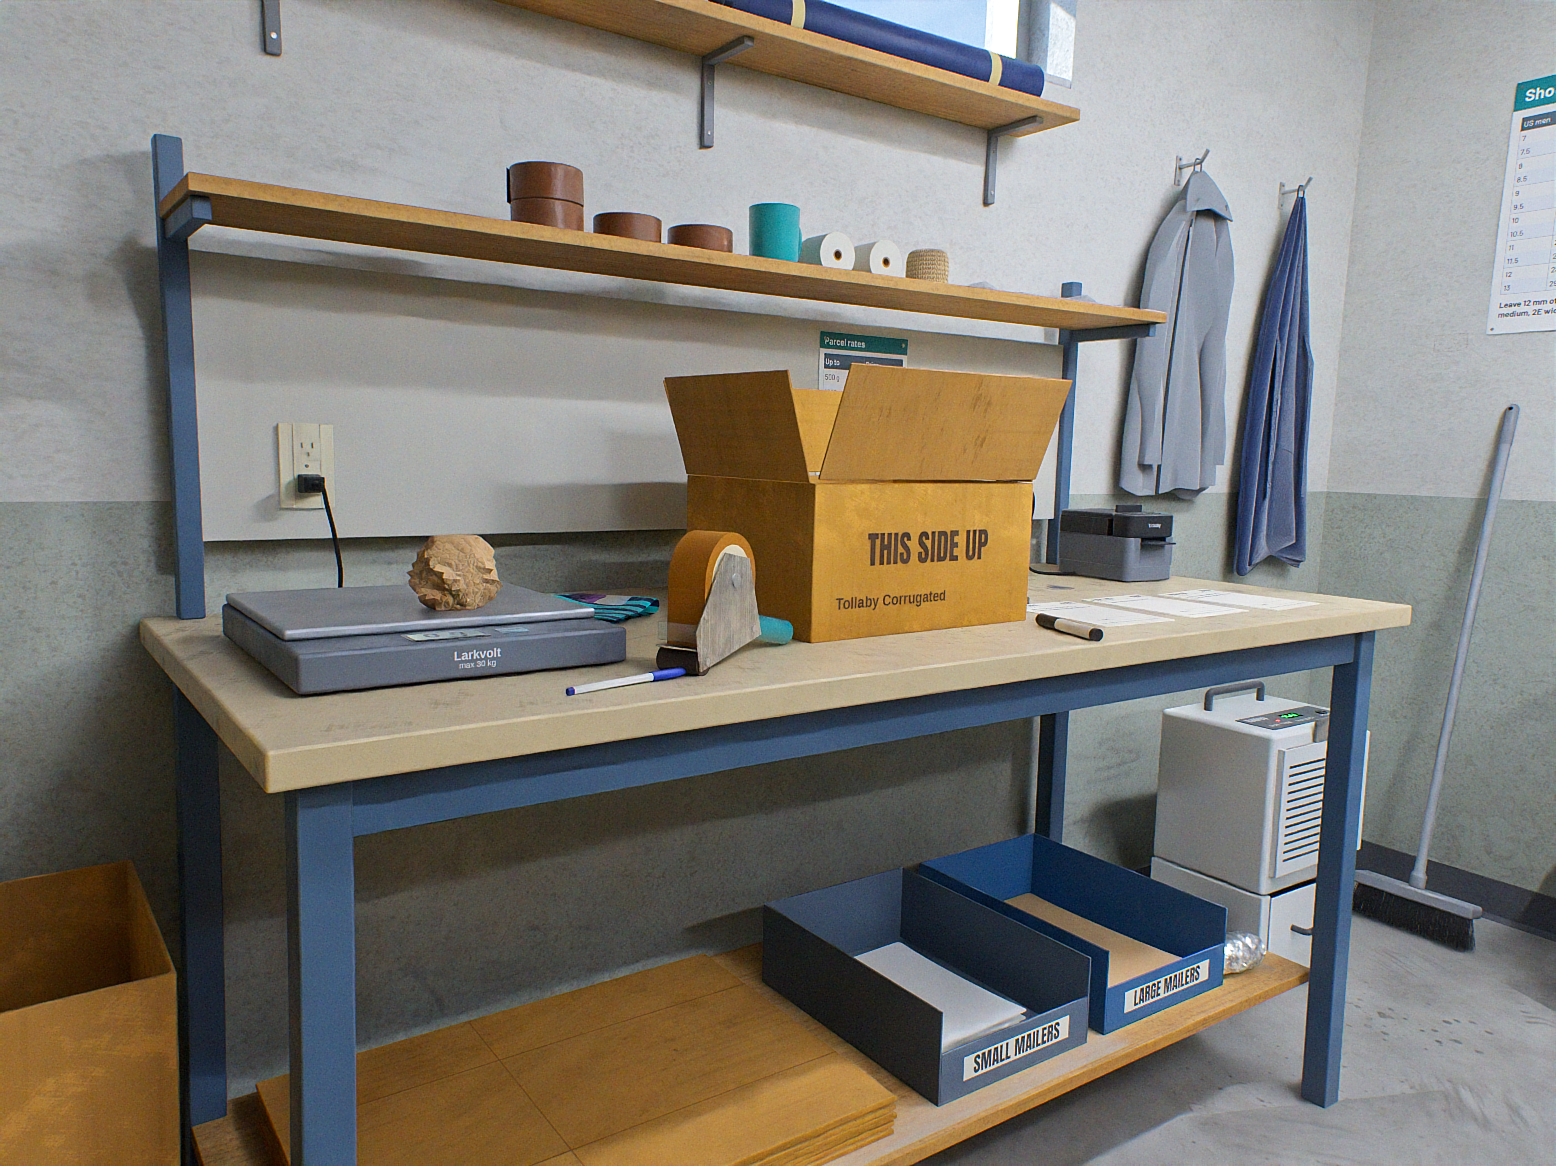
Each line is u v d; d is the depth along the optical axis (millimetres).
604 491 1813
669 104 1856
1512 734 2819
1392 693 3044
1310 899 2462
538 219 1533
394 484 1619
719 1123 1456
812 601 1398
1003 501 1582
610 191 1813
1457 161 2856
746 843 2125
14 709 1434
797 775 2178
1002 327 2359
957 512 1530
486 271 1712
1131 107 2508
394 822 994
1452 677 2772
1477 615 2867
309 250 1566
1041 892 2317
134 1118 1107
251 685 1103
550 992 1919
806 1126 1454
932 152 2193
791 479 1408
